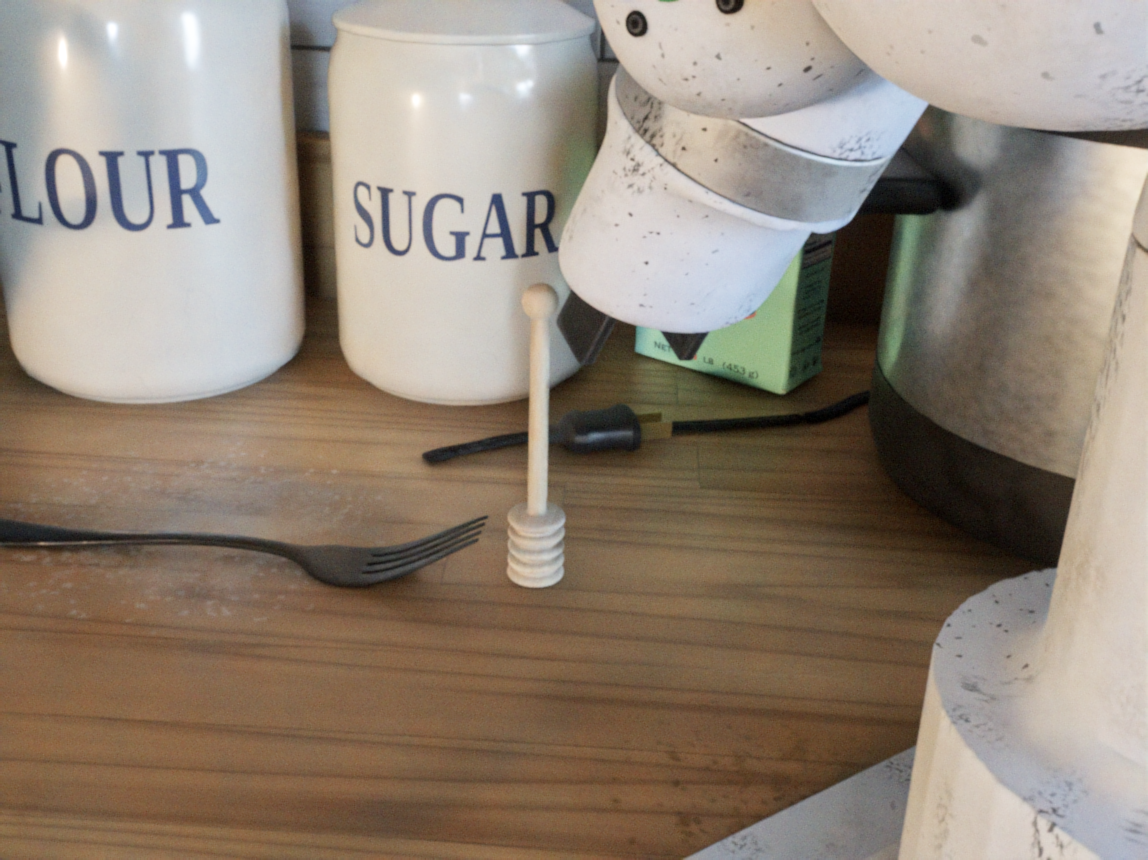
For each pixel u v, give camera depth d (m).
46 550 0.488
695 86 0.281
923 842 0.288
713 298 0.378
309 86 0.734
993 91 0.157
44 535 0.490
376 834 0.357
